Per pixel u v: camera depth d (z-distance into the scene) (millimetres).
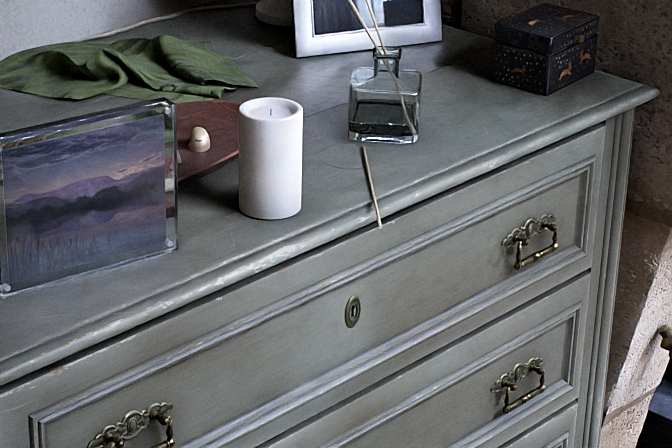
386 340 2008
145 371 1704
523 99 2195
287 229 1820
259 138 1801
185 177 1889
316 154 2010
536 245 2192
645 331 2496
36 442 1615
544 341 2283
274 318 1839
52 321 1620
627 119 2264
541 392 2280
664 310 2510
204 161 1957
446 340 2104
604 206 2302
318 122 2103
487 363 2179
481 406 2214
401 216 1958
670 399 3025
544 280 2225
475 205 2051
